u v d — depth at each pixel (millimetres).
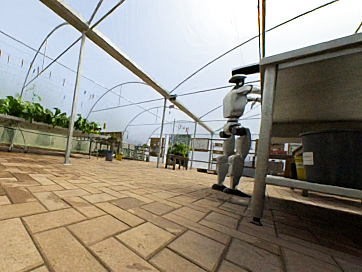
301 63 656
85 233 438
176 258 379
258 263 404
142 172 2391
